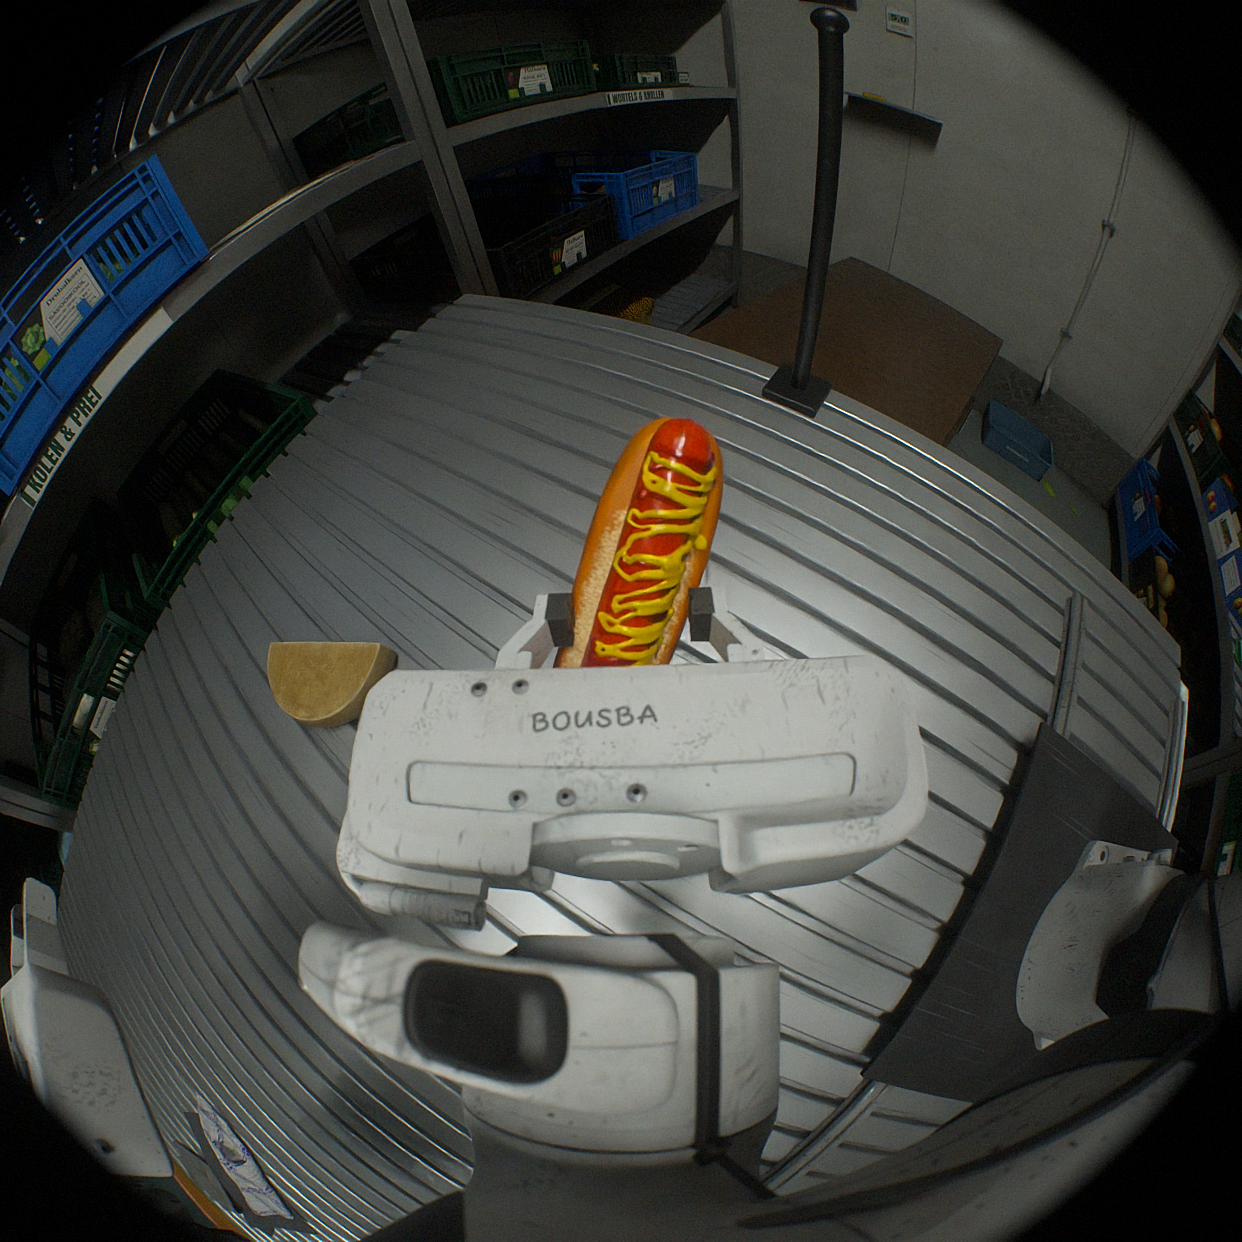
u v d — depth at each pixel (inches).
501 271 29.21
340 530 17.43
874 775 4.97
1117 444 35.09
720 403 17.39
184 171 12.42
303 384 34.37
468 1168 7.09
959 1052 6.36
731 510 15.26
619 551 7.37
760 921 10.31
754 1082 2.65
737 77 27.50
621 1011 2.79
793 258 52.86
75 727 19.54
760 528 14.86
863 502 14.81
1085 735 10.13
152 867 12.25
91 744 16.13
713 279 62.20
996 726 11.21
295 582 16.70
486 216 38.93
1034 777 9.35
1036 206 20.05
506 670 6.70
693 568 8.05
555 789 5.53
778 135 34.62
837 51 3.81
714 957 3.86
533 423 18.12
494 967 2.64
